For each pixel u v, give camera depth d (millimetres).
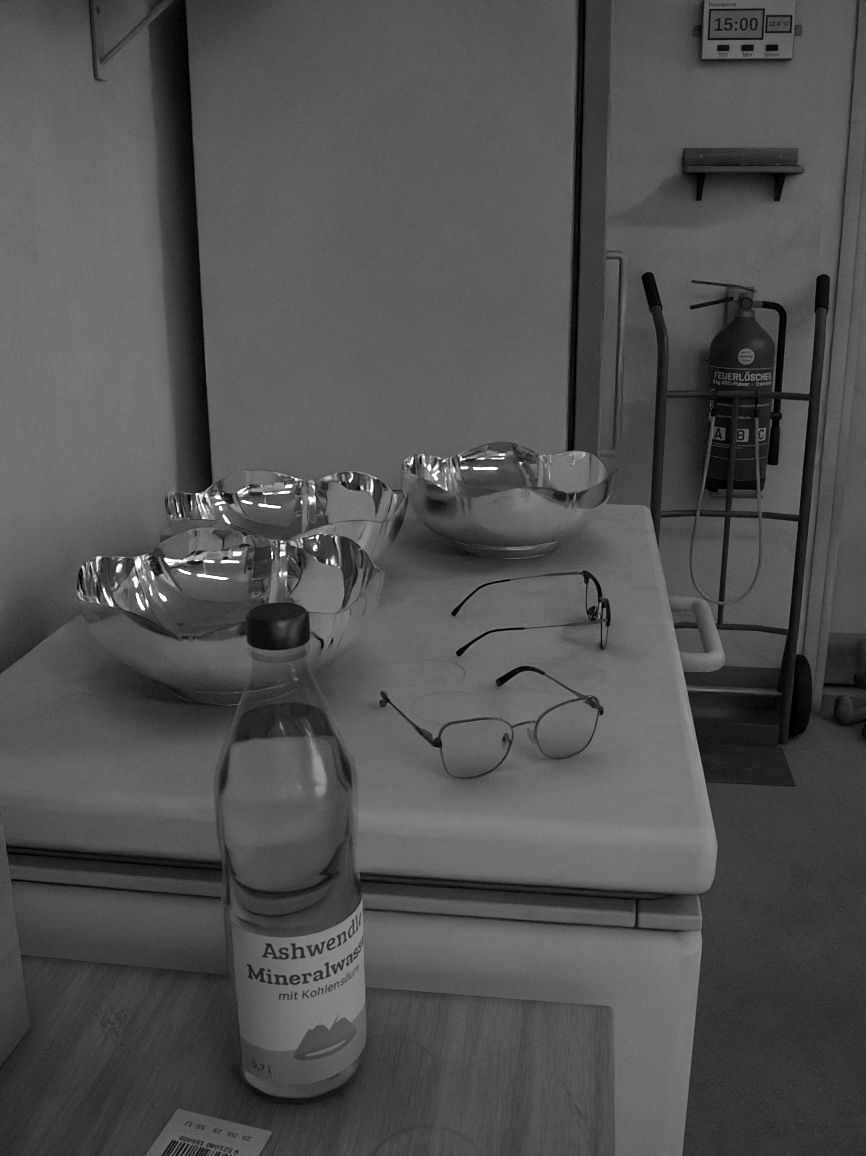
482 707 914
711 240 2656
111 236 1416
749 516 2634
